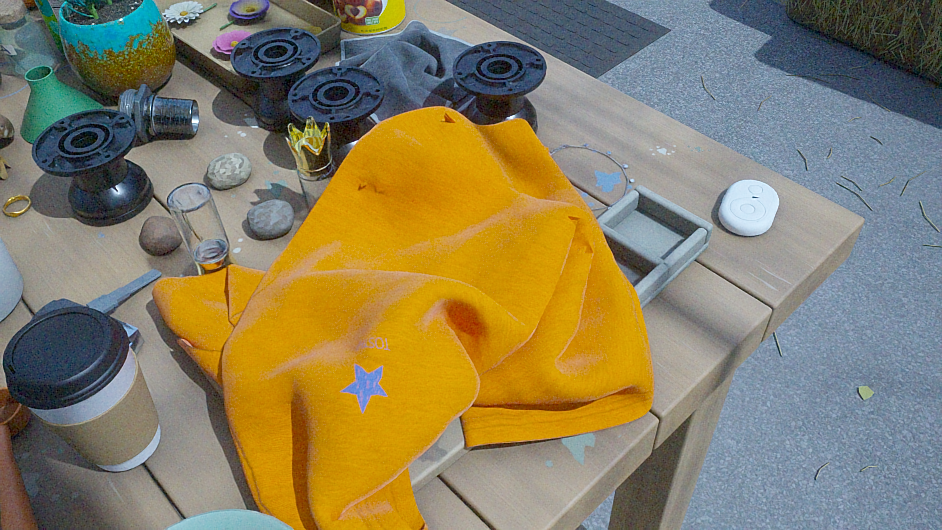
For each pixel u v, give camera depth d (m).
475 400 0.500
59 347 0.444
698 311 0.576
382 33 0.845
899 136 1.926
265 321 0.523
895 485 1.328
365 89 0.671
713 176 0.672
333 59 0.816
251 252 0.635
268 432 0.484
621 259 0.602
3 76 0.822
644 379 0.504
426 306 0.470
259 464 0.480
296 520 0.457
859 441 1.385
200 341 0.535
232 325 0.548
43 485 0.505
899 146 1.901
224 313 0.557
